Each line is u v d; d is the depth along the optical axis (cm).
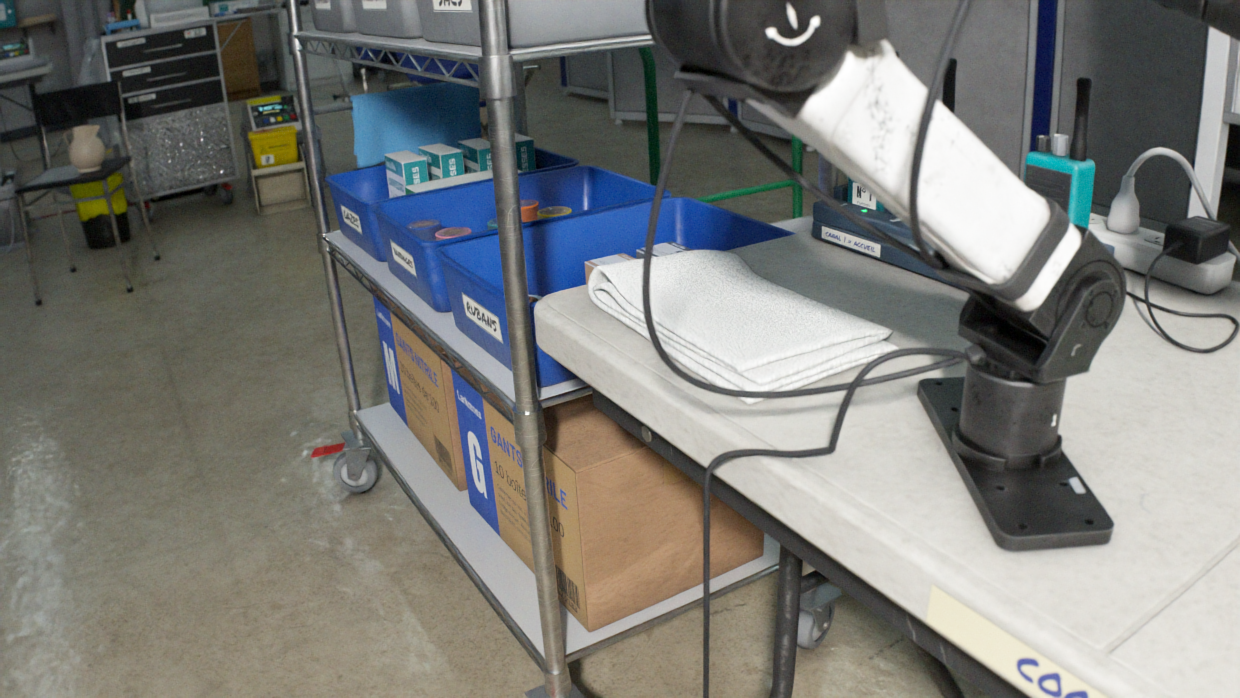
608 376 76.0
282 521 186.7
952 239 46.5
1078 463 55.6
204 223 417.9
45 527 185.4
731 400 66.7
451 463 157.4
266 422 228.3
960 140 44.2
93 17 758.5
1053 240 47.1
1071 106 340.6
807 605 135.3
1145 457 55.5
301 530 183.5
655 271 83.7
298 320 292.9
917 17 364.3
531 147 172.7
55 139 746.2
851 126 41.6
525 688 140.6
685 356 72.8
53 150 686.9
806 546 63.5
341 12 136.9
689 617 154.5
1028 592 44.8
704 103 541.3
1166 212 315.8
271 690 140.8
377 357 262.2
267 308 305.1
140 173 415.1
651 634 151.1
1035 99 353.8
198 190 479.8
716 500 127.3
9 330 302.3
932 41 365.4
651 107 193.4
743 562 134.8
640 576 124.5
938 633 53.4
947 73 83.8
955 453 56.3
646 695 138.0
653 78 191.3
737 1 36.0
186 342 281.2
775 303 77.5
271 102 452.8
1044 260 47.4
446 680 142.8
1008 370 52.2
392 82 860.1
